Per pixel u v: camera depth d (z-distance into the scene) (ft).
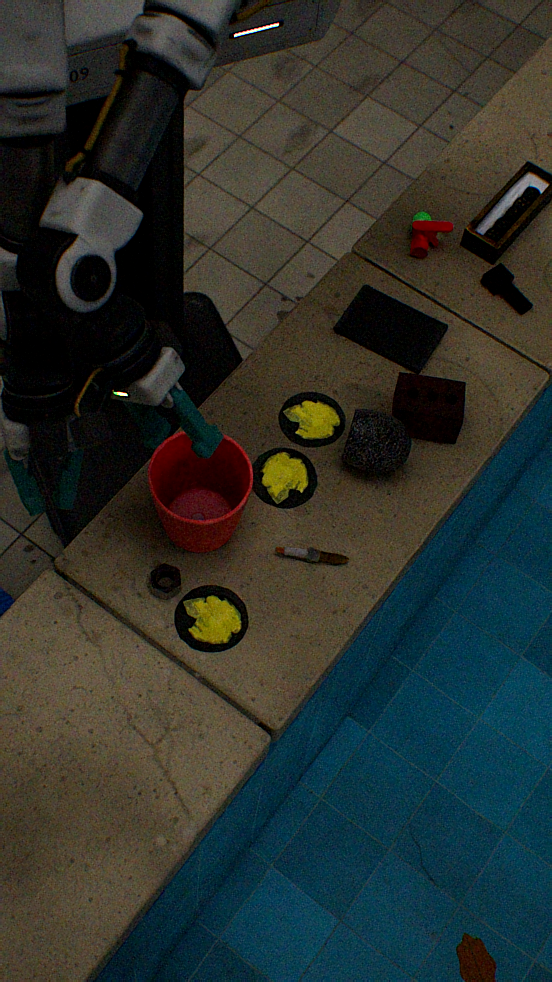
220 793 3.769
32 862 3.629
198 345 7.047
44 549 7.236
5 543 7.240
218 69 9.366
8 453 3.707
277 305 8.259
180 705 3.901
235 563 4.164
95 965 3.508
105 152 3.123
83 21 3.884
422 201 5.051
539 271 4.901
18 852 3.641
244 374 4.558
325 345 4.649
